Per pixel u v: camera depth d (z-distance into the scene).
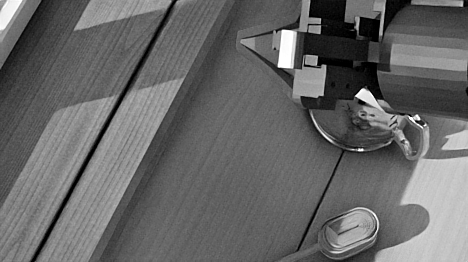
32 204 0.747
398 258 0.894
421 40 0.524
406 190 0.915
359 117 0.858
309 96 0.531
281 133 0.931
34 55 0.788
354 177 0.918
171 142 0.926
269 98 0.943
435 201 0.912
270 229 0.901
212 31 0.799
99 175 0.756
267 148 0.926
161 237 0.896
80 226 0.743
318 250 0.878
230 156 0.923
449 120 0.939
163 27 0.800
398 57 0.531
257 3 0.976
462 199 0.913
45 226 0.742
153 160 0.774
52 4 0.803
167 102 0.777
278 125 0.934
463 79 0.509
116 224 0.748
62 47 0.791
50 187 0.752
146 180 0.779
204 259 0.890
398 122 0.874
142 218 0.902
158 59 0.789
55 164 0.758
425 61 0.521
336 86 0.533
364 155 0.926
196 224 0.901
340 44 0.520
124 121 0.771
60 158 0.760
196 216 0.903
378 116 0.856
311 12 0.534
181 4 0.805
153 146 0.767
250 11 0.972
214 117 0.935
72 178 0.755
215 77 0.949
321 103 0.548
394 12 0.543
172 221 0.901
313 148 0.927
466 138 0.933
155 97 0.778
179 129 0.931
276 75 0.571
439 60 0.516
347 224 0.872
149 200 0.907
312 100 0.542
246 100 0.942
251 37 0.601
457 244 0.899
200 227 0.900
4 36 0.763
